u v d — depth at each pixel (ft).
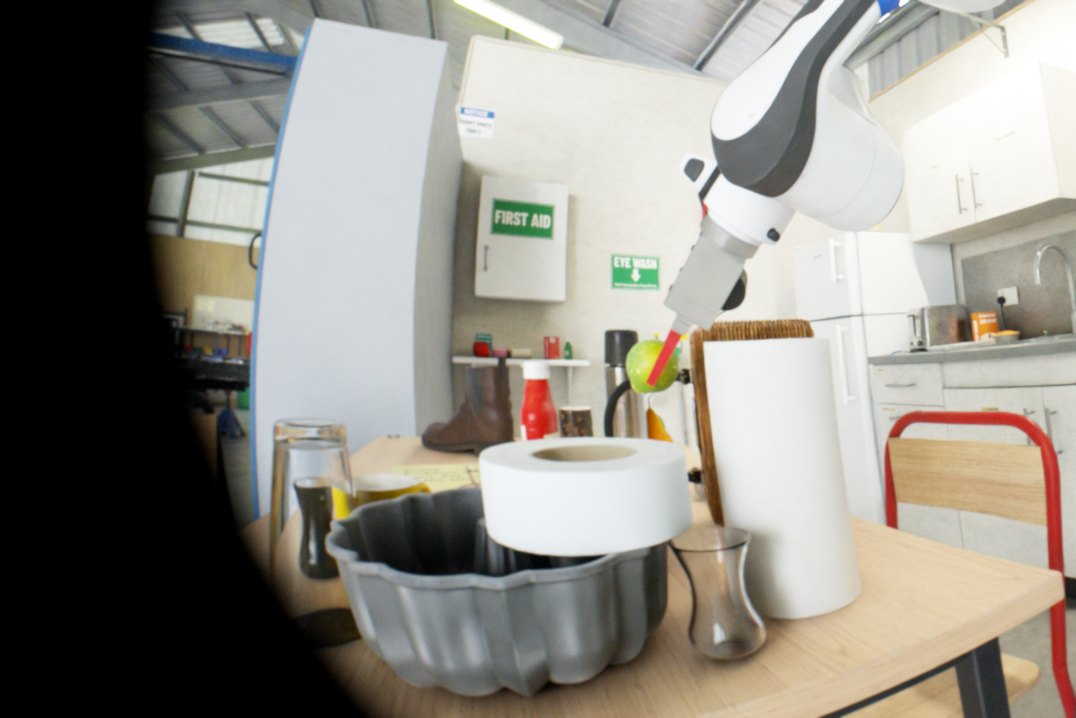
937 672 1.226
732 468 1.331
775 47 1.457
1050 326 8.281
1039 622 4.911
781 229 1.804
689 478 1.957
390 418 3.035
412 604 0.564
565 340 7.315
